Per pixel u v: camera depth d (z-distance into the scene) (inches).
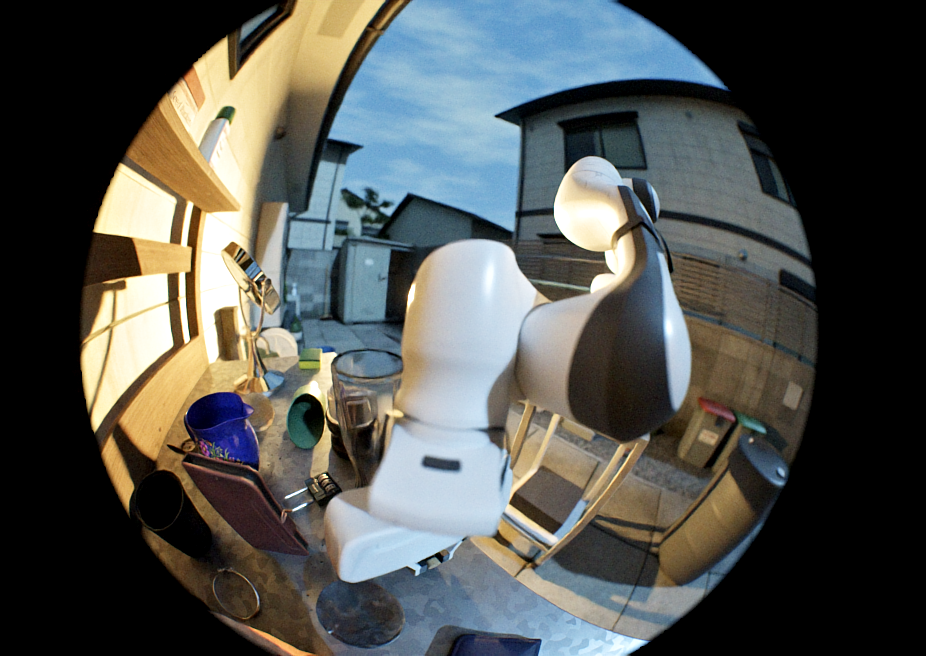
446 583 4.83
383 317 187.87
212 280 20.65
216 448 5.07
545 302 6.99
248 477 3.40
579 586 14.13
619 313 3.20
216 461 3.10
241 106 9.06
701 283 42.92
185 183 4.90
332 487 8.36
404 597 3.92
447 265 5.21
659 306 2.89
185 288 11.59
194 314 13.05
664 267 3.83
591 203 6.87
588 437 57.62
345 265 157.33
